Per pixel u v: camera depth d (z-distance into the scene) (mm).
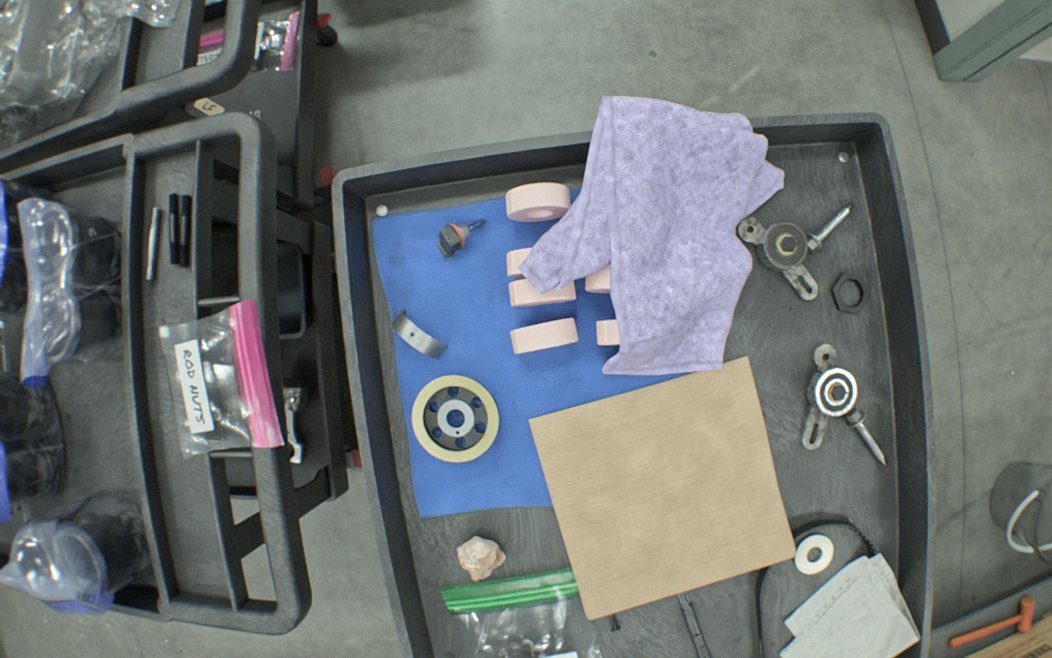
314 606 1355
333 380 1204
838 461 610
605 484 603
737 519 600
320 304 1169
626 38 1432
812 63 1429
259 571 1360
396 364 615
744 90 1424
